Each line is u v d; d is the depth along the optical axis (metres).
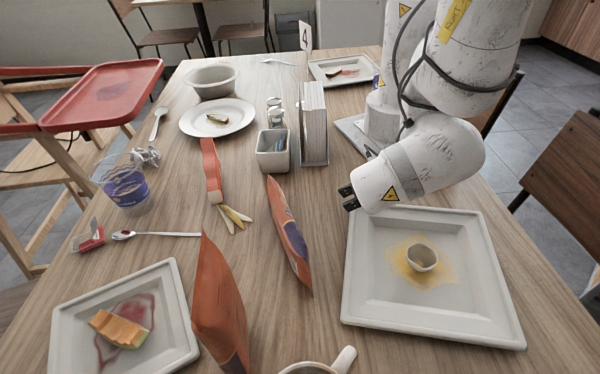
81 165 0.943
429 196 0.525
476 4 0.248
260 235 0.480
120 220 0.520
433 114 0.379
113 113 0.784
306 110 0.530
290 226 0.397
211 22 2.725
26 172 0.930
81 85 0.921
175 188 0.575
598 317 1.070
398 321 0.357
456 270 0.415
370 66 0.936
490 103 0.293
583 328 0.353
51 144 0.792
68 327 0.375
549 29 2.856
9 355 0.363
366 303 0.376
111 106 0.815
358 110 0.761
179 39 2.323
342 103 0.793
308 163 0.606
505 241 0.448
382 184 0.368
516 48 0.271
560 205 0.609
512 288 0.393
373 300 0.388
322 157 0.604
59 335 0.368
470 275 0.405
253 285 0.416
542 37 3.000
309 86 0.604
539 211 1.443
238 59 1.078
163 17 2.670
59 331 0.371
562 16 2.710
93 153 0.990
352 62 0.988
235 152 0.653
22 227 1.540
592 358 0.329
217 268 0.240
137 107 0.787
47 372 0.335
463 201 0.512
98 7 2.583
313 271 0.427
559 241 1.313
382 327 0.350
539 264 0.417
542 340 0.345
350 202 0.394
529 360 0.331
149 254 0.463
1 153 2.069
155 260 0.455
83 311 0.391
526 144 1.840
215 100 0.803
